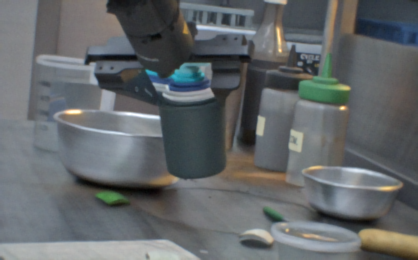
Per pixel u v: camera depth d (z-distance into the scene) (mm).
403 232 1255
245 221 1215
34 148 1500
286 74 1519
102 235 1084
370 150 1686
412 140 1559
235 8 5148
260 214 1258
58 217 1135
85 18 2807
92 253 1011
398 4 5747
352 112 1759
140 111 2934
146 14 1033
